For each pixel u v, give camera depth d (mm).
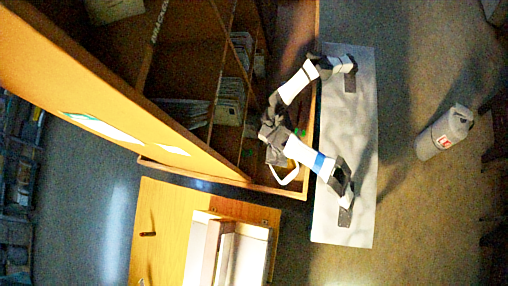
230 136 930
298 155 757
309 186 1860
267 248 928
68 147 2900
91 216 2489
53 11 343
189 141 524
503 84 1358
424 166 1590
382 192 1672
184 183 2185
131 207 2320
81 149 2775
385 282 1522
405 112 1721
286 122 1124
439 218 1465
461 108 944
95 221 2453
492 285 938
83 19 428
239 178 1056
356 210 1043
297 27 1319
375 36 1923
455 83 1591
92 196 2540
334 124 1155
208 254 783
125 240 2268
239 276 926
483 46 1504
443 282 1339
